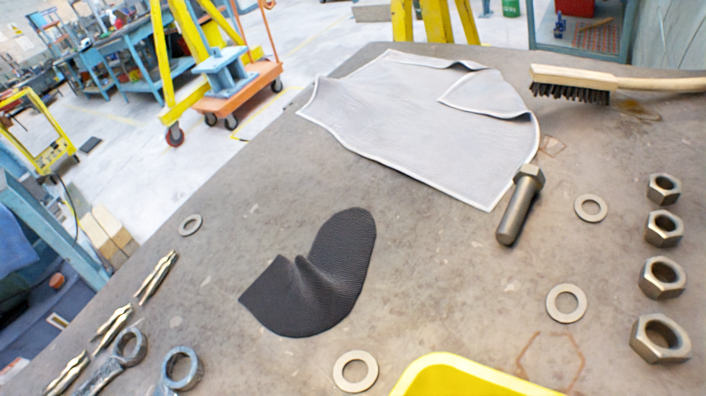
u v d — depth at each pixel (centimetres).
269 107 241.7
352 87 58.7
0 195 88.0
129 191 217.8
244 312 33.5
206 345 31.5
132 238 163.5
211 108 220.4
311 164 48.1
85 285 120.1
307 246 37.8
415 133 46.7
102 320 37.1
